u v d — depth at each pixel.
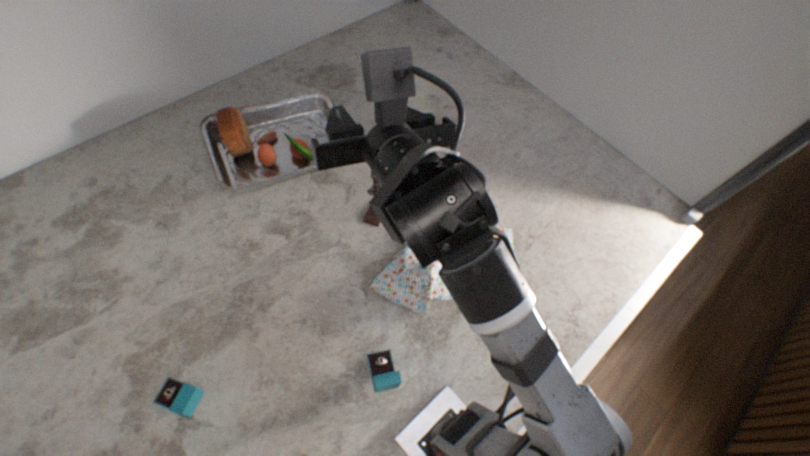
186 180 0.953
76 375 0.736
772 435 1.325
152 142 0.992
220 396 0.748
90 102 0.916
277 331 0.815
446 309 0.878
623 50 1.003
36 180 0.909
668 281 1.865
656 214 1.068
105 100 0.936
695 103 0.951
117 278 0.827
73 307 0.791
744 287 1.898
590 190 1.081
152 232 0.882
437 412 0.765
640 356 1.679
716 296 1.857
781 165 2.318
